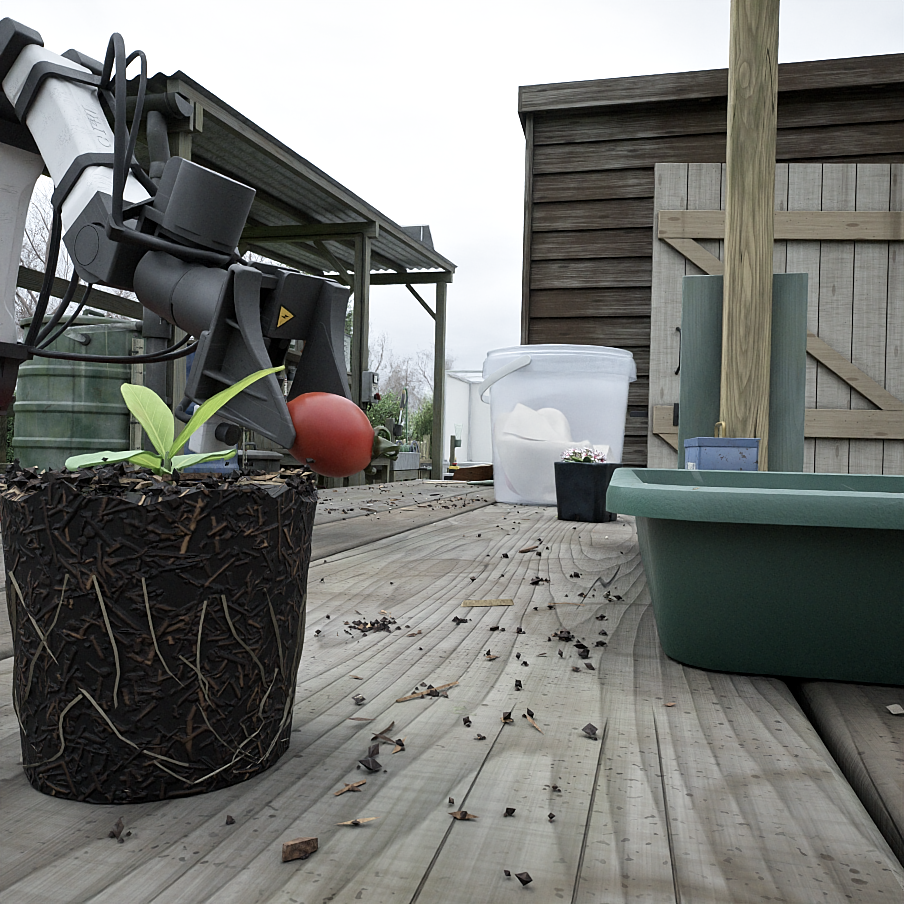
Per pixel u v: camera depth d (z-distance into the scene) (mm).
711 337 1729
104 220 623
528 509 898
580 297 3091
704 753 167
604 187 3068
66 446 3011
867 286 2782
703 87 2917
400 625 283
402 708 192
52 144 676
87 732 136
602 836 130
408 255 6099
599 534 631
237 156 3557
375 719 182
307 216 4720
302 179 3760
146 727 136
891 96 2835
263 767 151
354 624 281
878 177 2780
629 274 3044
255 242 4853
